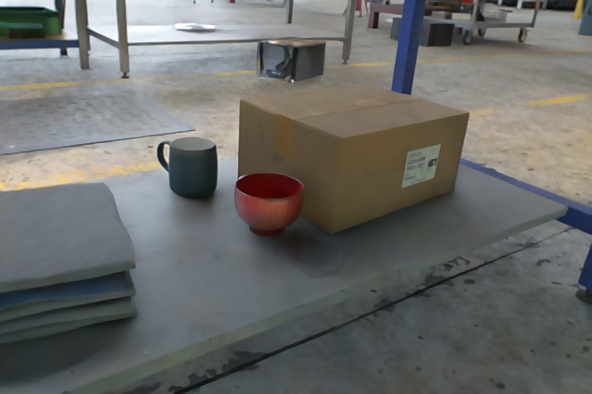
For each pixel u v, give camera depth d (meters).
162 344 0.604
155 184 1.022
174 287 0.709
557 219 1.078
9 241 0.641
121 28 2.577
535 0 11.479
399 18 4.784
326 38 3.315
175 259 0.774
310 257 0.804
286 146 0.918
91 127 1.892
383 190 0.928
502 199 1.064
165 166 1.020
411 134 0.922
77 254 0.626
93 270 0.598
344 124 0.881
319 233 0.878
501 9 10.203
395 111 0.989
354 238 0.870
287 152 0.920
